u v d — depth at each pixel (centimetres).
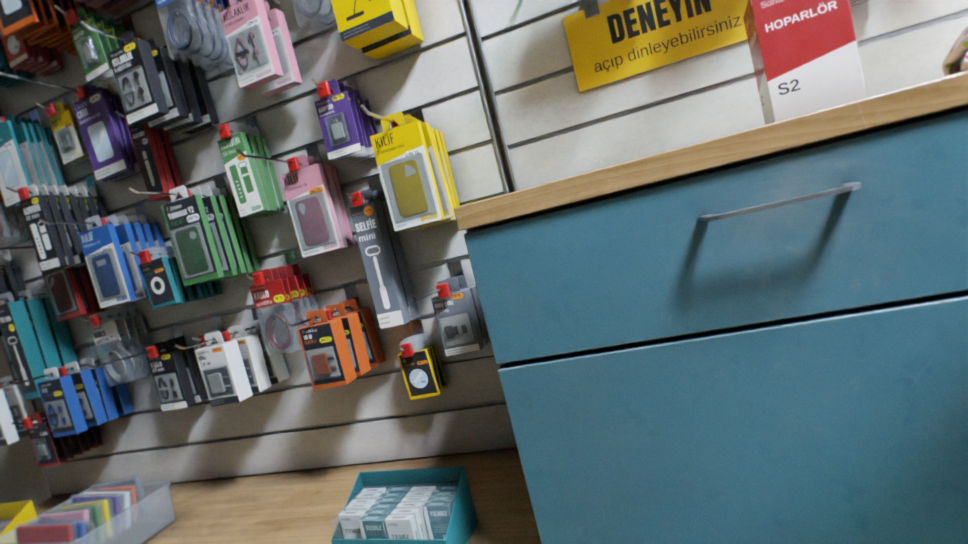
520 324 57.7
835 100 52.5
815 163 47.4
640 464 56.1
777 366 50.8
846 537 51.2
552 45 86.7
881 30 73.6
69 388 113.6
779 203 45.3
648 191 51.8
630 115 84.8
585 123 87.8
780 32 53.4
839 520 51.2
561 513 59.6
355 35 83.4
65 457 120.6
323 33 99.2
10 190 104.3
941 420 47.4
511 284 57.3
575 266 55.0
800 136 46.9
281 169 105.2
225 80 105.9
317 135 101.7
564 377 57.1
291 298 99.7
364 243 93.4
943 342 46.5
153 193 93.7
